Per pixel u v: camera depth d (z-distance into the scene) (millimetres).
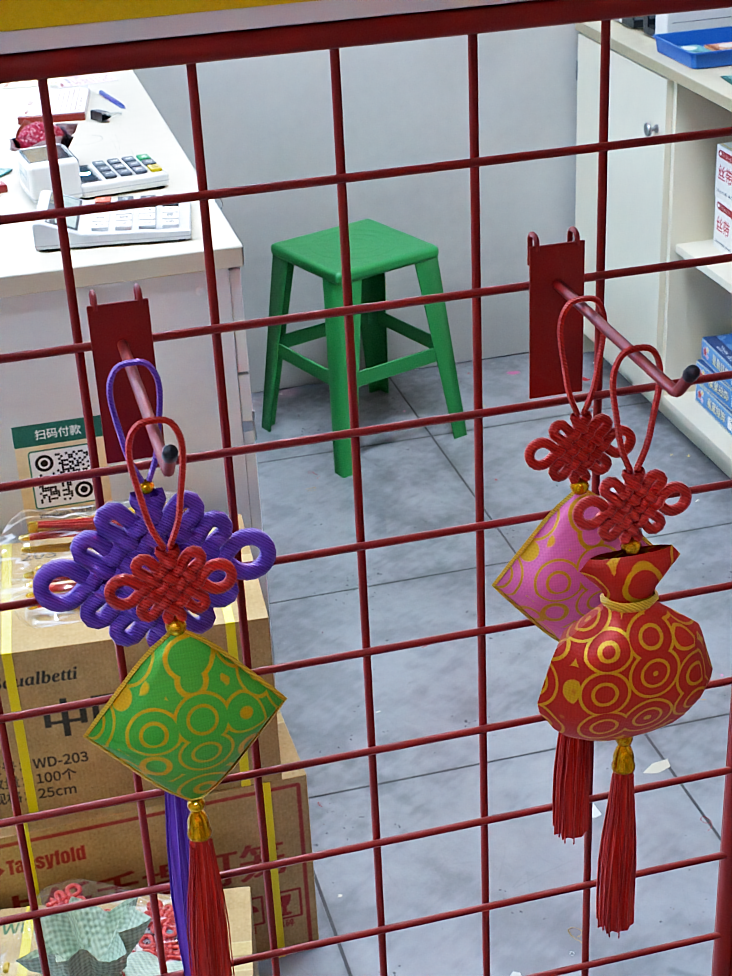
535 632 2989
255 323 599
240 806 2149
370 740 700
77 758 2071
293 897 2241
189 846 601
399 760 2668
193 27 546
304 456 3679
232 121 3692
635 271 629
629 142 605
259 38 553
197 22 545
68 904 695
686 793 2559
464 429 3731
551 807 738
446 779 2618
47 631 2024
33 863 2098
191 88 559
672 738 2686
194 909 609
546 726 2732
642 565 589
